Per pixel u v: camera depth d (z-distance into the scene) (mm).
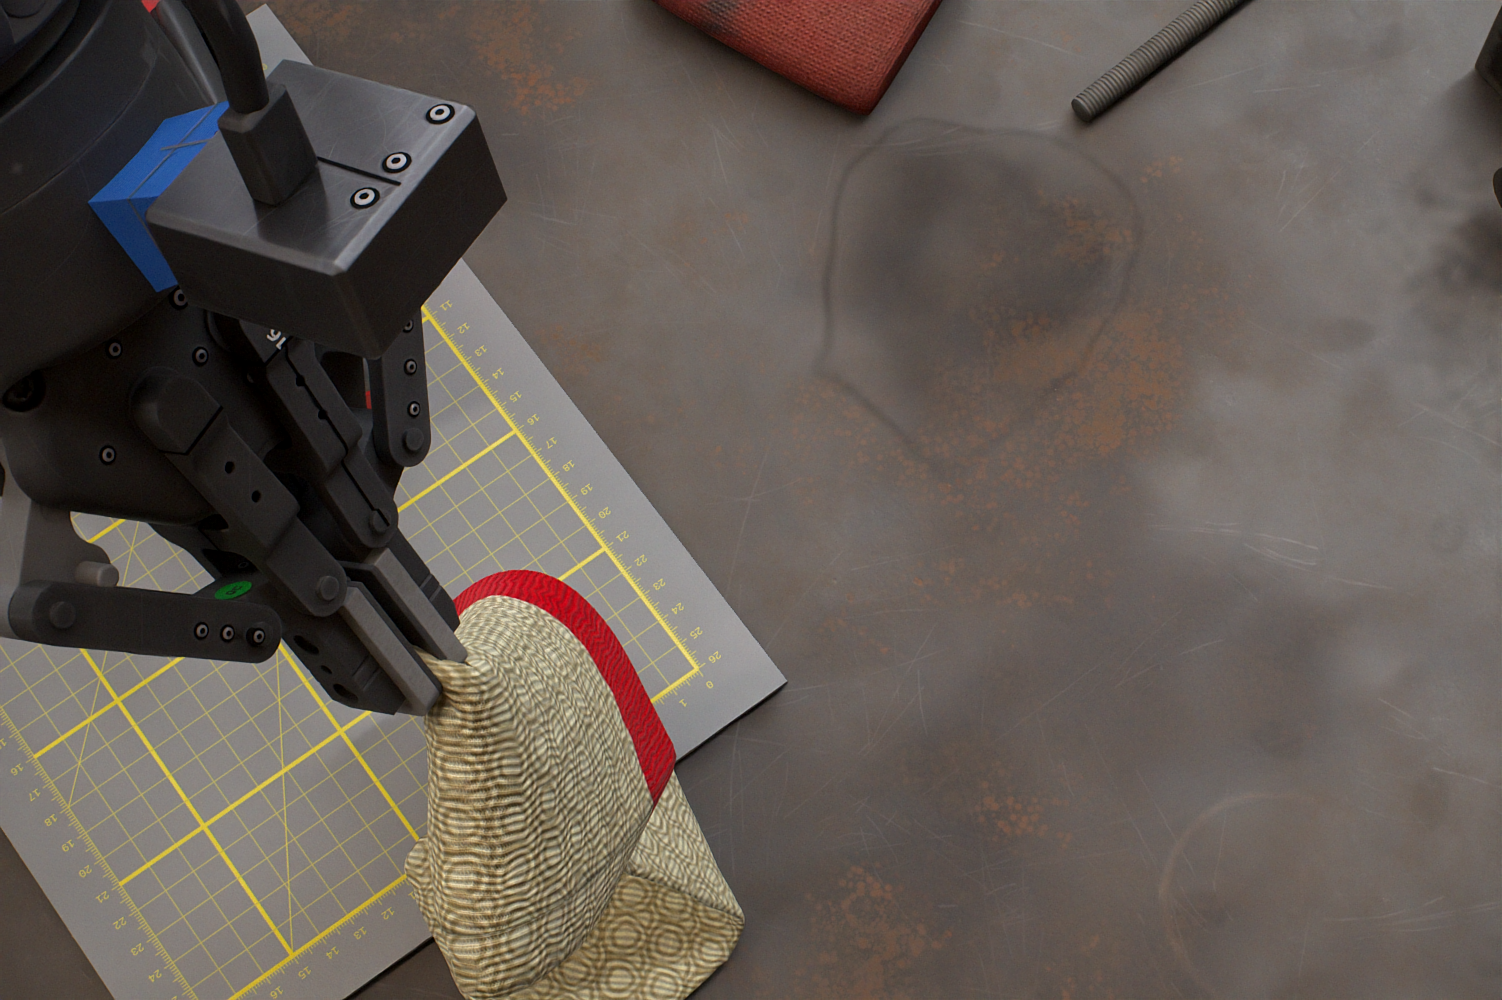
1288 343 871
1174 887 814
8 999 804
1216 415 863
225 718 827
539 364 864
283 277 433
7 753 823
